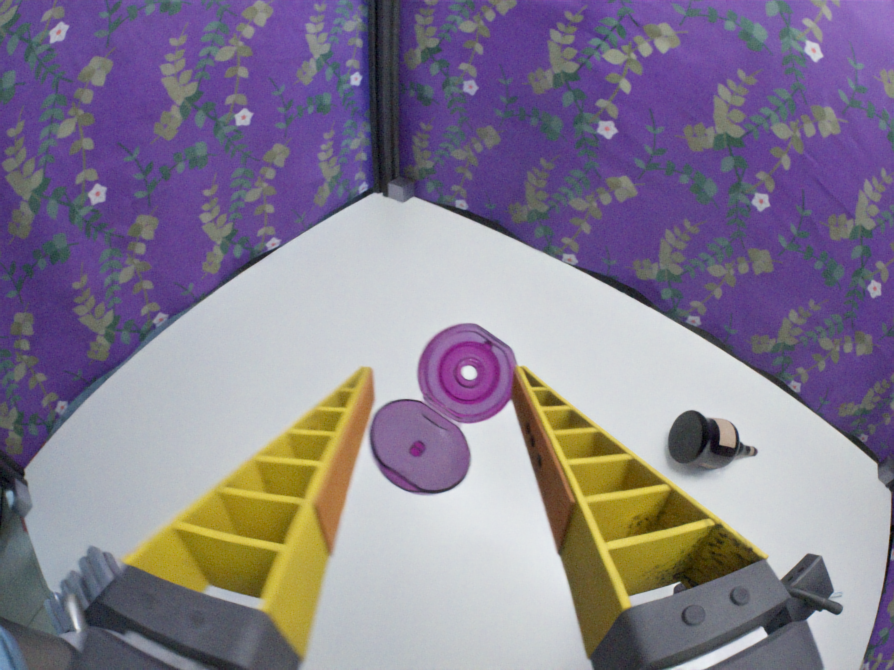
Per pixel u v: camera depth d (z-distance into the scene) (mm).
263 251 609
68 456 320
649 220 508
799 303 391
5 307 231
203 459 364
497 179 633
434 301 549
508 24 431
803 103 249
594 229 565
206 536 60
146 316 461
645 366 489
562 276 604
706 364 496
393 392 446
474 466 390
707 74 320
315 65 484
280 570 55
